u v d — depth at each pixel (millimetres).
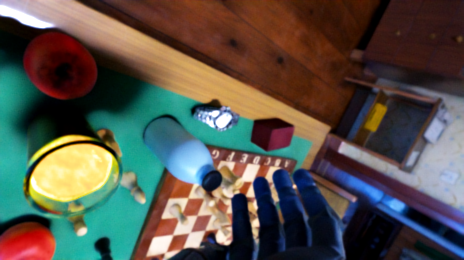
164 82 386
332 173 2815
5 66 270
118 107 358
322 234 129
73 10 287
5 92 278
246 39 1395
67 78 263
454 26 1637
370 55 1959
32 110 299
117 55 332
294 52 1671
